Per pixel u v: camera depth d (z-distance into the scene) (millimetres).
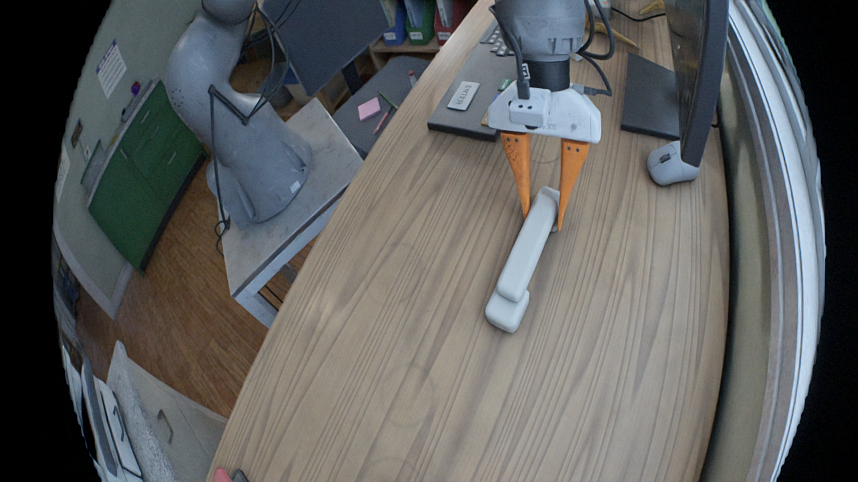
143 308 1887
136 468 415
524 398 392
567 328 418
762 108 268
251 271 716
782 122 230
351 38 1147
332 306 522
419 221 555
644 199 469
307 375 476
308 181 801
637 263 428
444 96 666
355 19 1123
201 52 486
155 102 1822
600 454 334
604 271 438
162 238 2204
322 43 1075
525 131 398
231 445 445
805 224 169
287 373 485
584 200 496
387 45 1646
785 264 198
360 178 638
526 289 457
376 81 1280
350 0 1073
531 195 525
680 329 368
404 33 1609
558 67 336
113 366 626
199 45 480
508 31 296
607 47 665
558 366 399
